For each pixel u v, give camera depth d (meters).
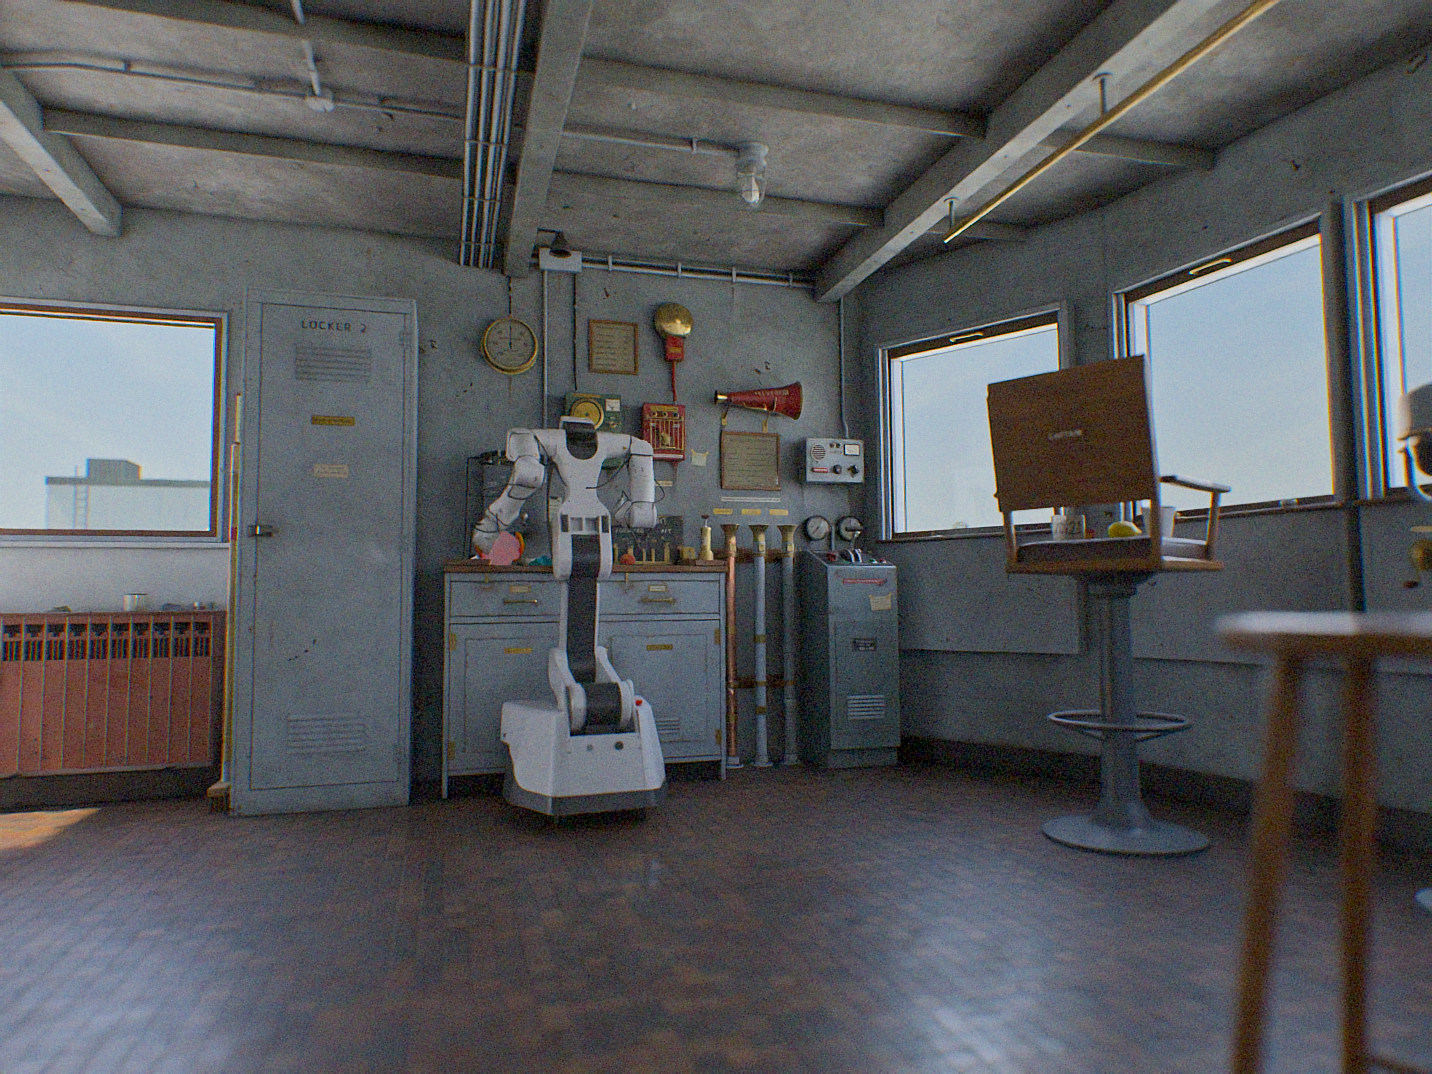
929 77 2.993
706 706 4.005
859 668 4.276
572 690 3.255
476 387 4.247
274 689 3.482
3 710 3.540
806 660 4.508
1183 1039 1.621
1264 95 3.131
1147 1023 1.682
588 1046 1.610
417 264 4.213
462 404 4.225
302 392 3.579
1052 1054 1.569
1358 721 0.994
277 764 3.467
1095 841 2.852
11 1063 1.586
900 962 1.970
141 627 3.804
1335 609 2.993
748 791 3.768
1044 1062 1.542
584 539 3.590
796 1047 1.599
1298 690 0.892
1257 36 2.805
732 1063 1.546
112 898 2.476
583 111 3.176
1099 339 3.971
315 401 3.590
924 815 3.318
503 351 4.244
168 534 3.859
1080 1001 1.774
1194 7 2.421
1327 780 3.085
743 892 2.453
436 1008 1.770
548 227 4.142
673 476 4.473
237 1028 1.700
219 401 3.947
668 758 3.948
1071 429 2.862
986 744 4.213
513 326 4.264
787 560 4.457
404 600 3.628
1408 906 2.315
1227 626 0.920
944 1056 1.564
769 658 4.542
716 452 4.540
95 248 3.865
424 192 3.785
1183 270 3.579
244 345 3.535
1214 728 3.459
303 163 3.534
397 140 3.365
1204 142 3.443
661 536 4.419
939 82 3.023
